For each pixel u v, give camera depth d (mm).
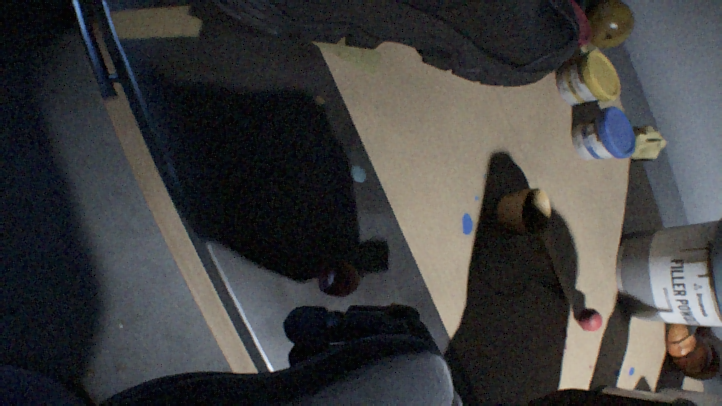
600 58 364
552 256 317
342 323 150
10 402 635
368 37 246
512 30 257
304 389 82
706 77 448
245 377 82
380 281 247
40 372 800
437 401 97
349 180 244
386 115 265
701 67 447
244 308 202
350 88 252
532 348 315
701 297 328
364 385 86
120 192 940
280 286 213
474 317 285
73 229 876
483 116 317
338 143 243
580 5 452
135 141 782
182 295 990
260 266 209
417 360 95
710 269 319
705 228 344
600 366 366
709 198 506
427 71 291
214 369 1006
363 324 146
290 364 160
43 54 864
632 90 492
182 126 196
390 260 253
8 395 641
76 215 883
